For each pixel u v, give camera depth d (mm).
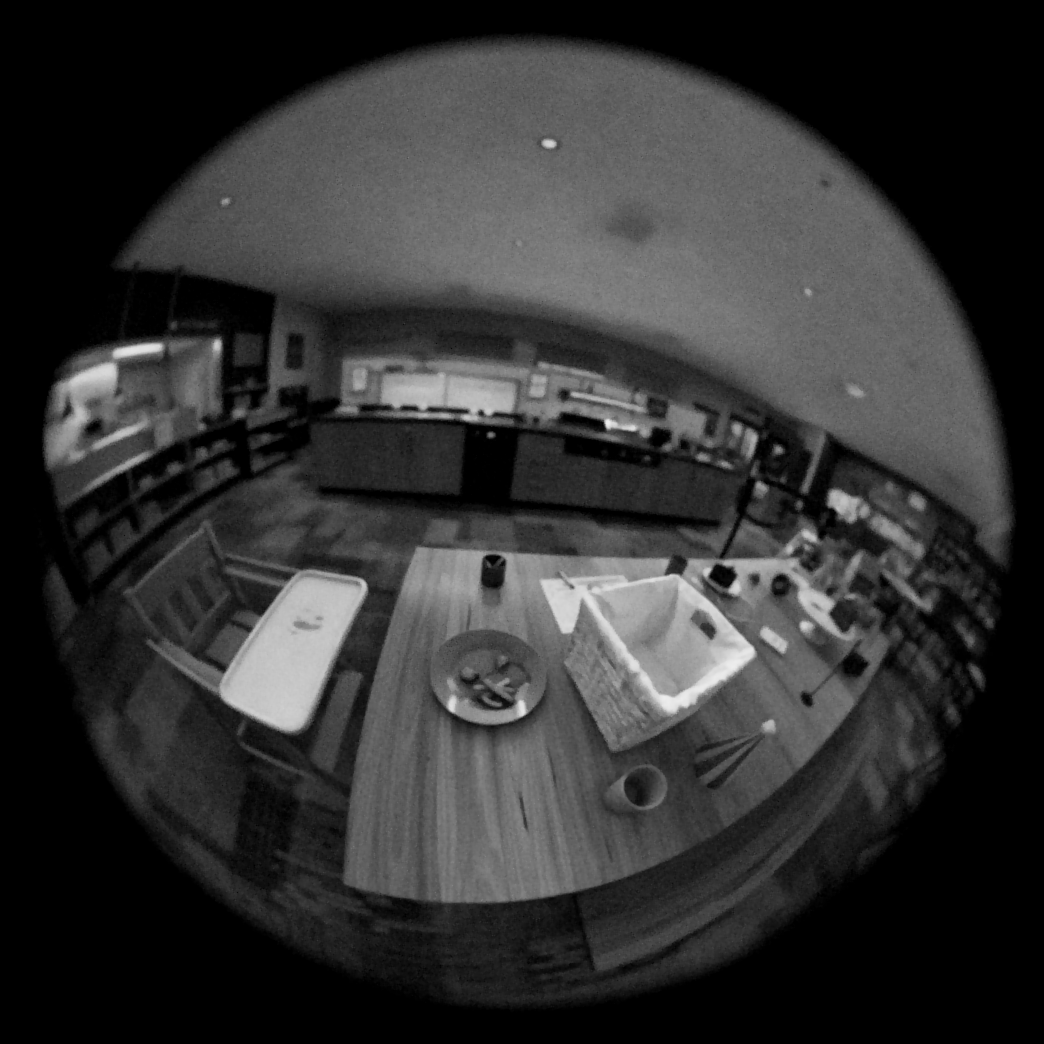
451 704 419
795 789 315
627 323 4141
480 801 281
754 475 1251
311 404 4592
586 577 866
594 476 3019
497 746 376
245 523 1894
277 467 3312
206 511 1866
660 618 560
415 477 2776
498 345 5243
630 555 2524
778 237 647
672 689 482
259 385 2844
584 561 950
